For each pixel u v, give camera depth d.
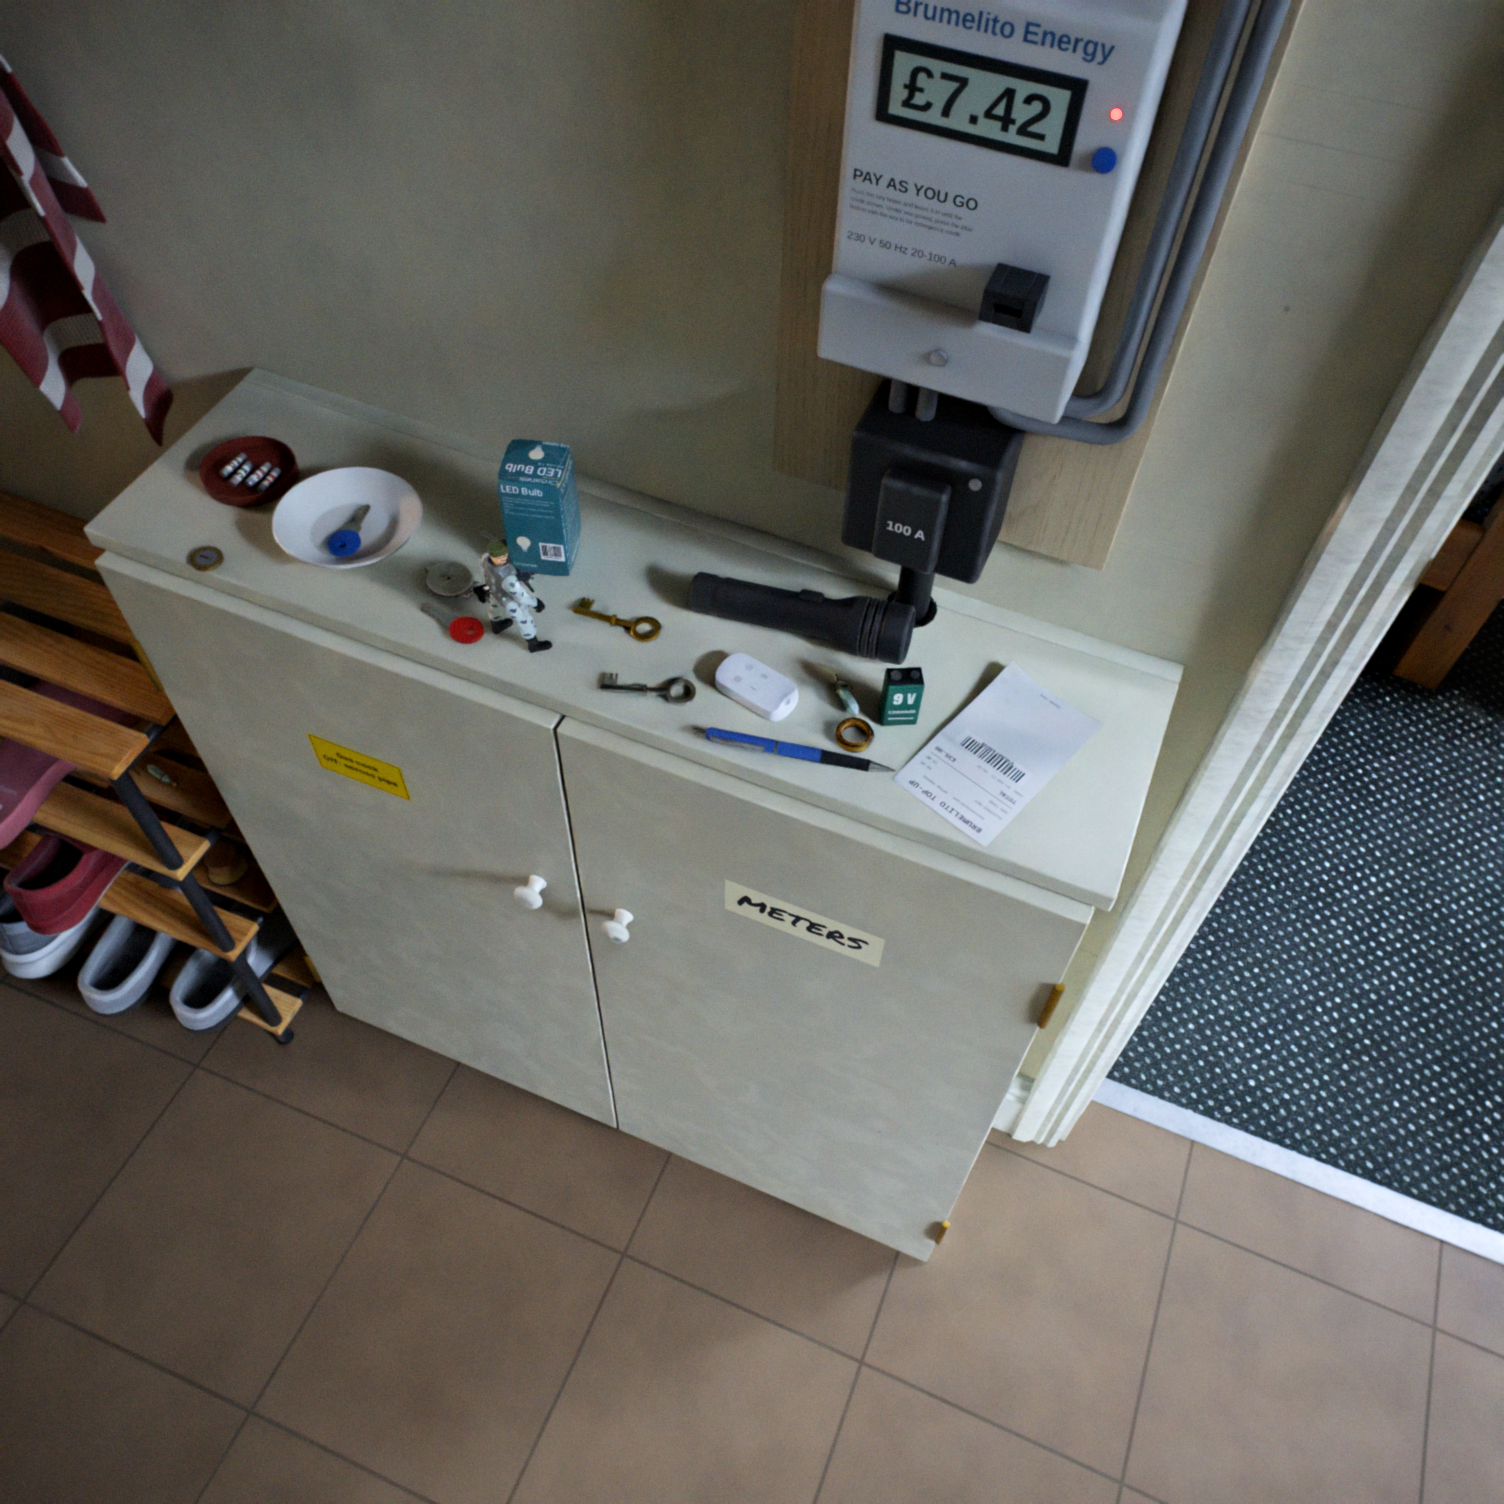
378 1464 1.405
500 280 0.932
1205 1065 1.711
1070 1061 1.438
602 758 0.926
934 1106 1.155
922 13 0.619
